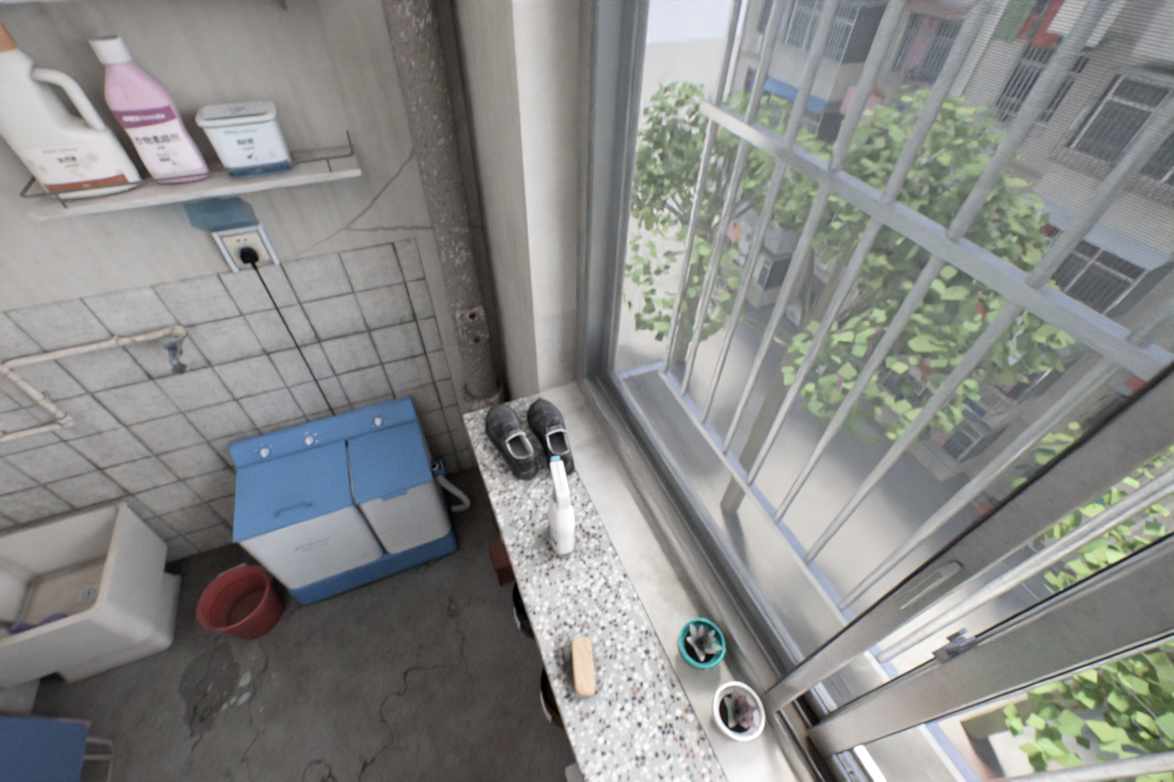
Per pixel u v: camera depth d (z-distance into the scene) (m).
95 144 0.966
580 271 1.130
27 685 1.660
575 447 1.272
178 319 1.365
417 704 1.684
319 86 1.134
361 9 1.071
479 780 1.548
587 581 1.034
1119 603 0.357
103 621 1.478
